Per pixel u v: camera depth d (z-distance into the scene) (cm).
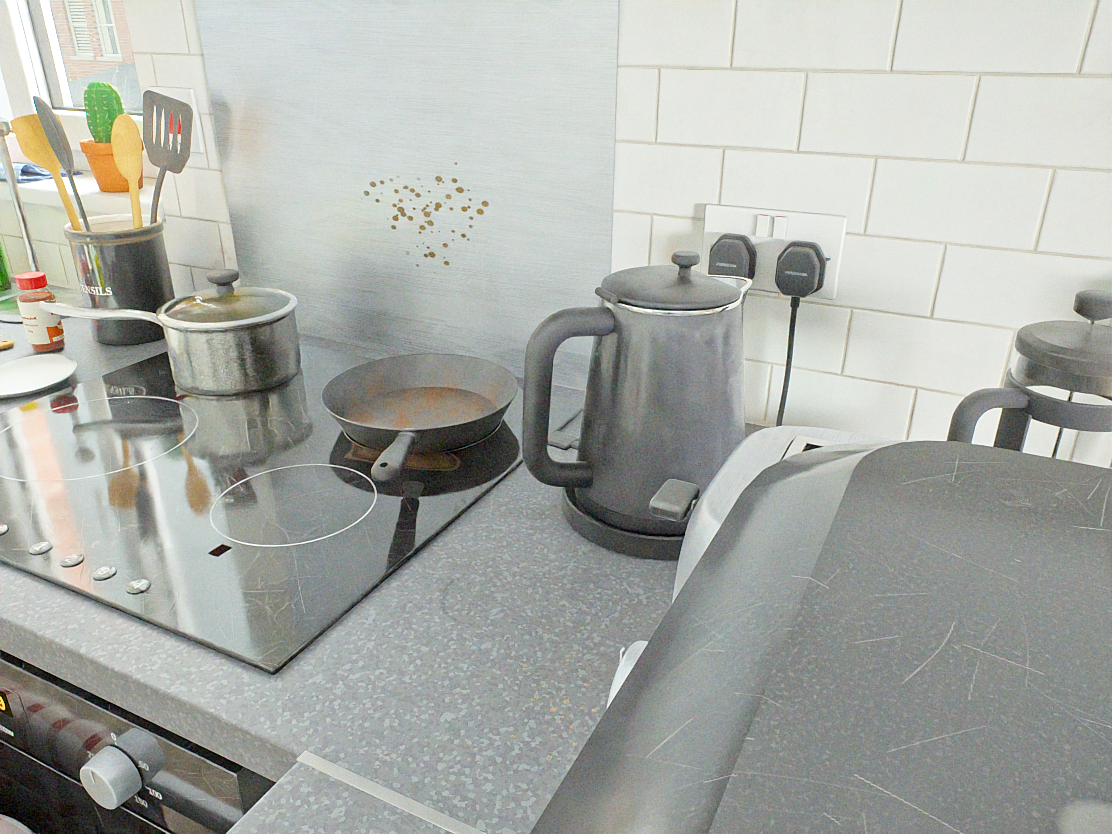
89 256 114.5
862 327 87.8
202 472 85.0
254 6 106.7
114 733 63.3
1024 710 14.2
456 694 57.7
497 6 92.3
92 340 122.0
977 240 80.0
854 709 14.2
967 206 79.3
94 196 132.3
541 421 69.5
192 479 83.7
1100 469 21.9
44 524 76.1
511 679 59.1
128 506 79.0
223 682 58.8
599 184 94.6
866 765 13.1
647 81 88.4
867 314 87.1
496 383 100.6
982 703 14.3
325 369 110.5
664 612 65.8
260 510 78.4
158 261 119.3
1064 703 14.3
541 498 81.7
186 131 114.8
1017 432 69.3
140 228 115.4
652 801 13.1
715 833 12.0
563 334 67.2
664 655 17.0
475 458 87.9
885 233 83.4
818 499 21.0
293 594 66.8
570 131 93.8
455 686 58.4
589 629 64.0
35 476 84.2
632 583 69.3
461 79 97.5
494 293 106.5
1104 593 17.1
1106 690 14.6
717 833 12.0
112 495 80.8
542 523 77.6
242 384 102.5
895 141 80.0
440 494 81.1
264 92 111.1
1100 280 76.7
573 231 98.2
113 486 82.4
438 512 78.1
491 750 53.3
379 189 108.5
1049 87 73.1
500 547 74.0
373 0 98.8
